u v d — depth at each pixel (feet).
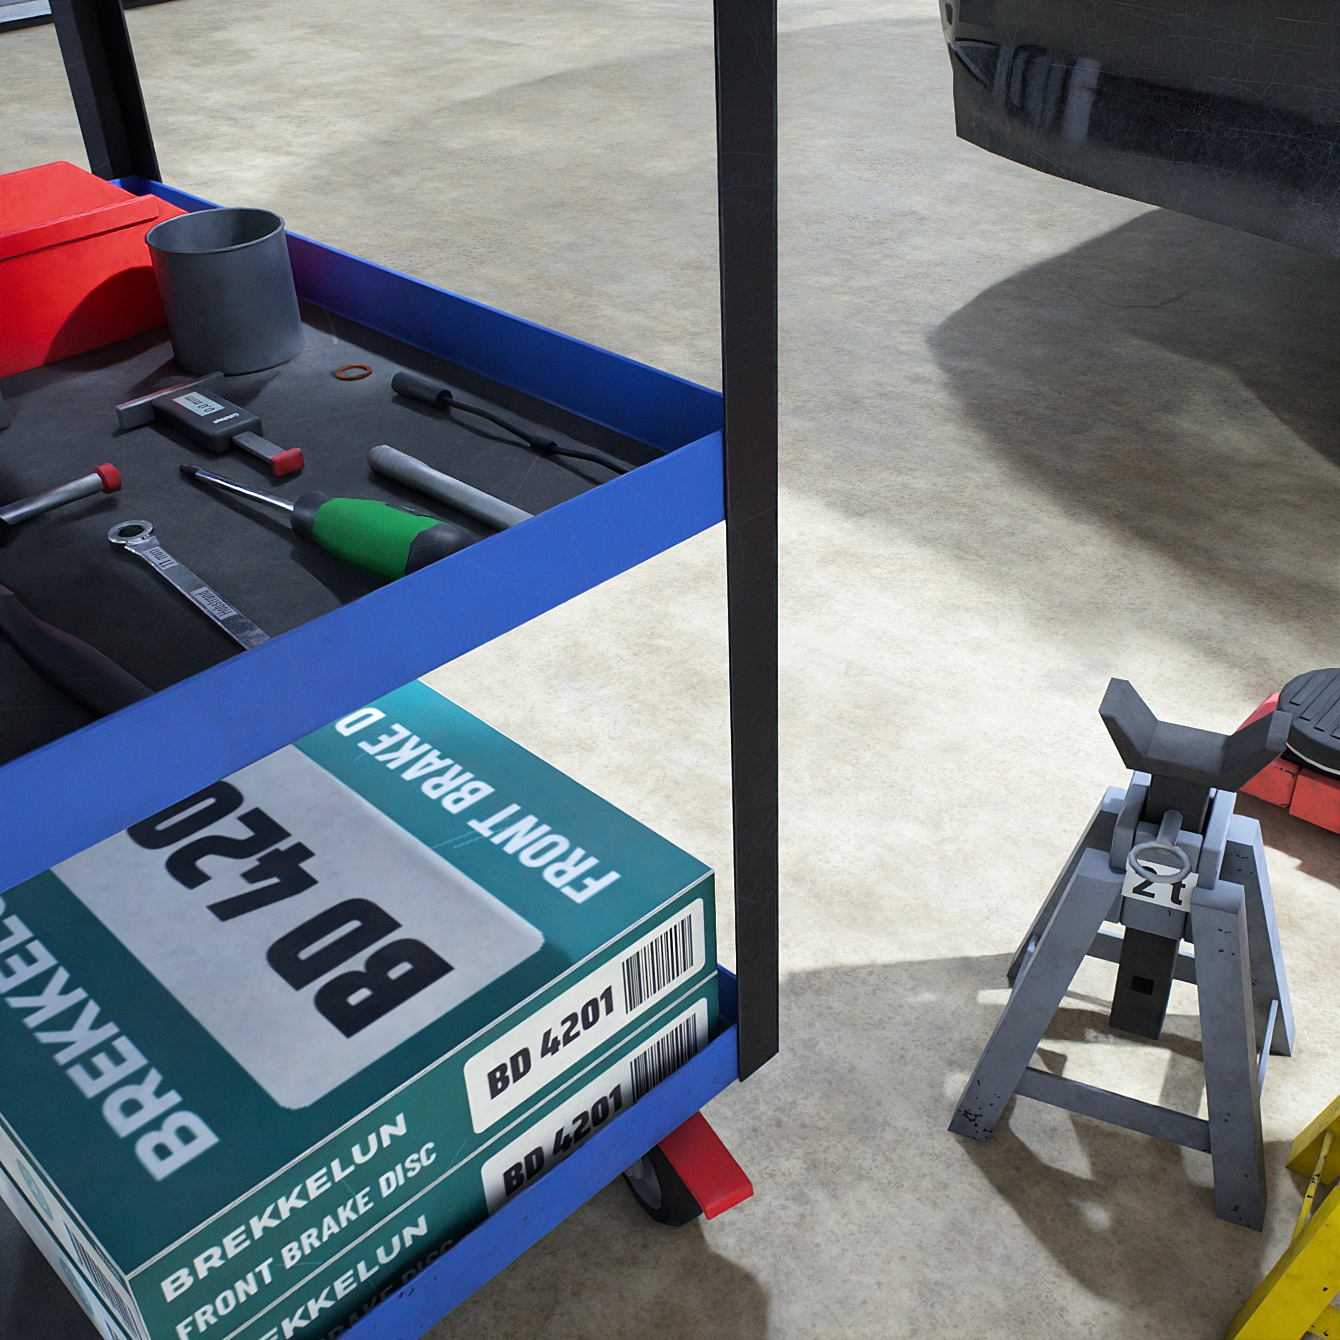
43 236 2.701
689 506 2.167
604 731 4.522
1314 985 3.572
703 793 4.260
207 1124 2.240
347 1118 2.239
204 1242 2.112
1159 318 6.987
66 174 3.045
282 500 2.229
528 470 2.363
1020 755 4.342
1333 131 4.916
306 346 2.826
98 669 1.864
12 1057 2.364
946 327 7.005
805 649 4.840
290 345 2.757
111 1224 2.103
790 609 5.042
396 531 2.010
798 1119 3.313
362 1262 2.381
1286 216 5.134
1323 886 3.846
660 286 7.604
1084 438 5.999
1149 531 5.370
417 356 2.764
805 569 5.253
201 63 12.259
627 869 2.666
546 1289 2.997
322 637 1.792
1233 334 6.797
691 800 4.236
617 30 12.633
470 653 4.903
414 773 2.920
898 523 5.494
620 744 4.465
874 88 10.688
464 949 2.519
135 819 1.704
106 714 1.811
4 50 13.002
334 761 2.962
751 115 1.943
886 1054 3.454
